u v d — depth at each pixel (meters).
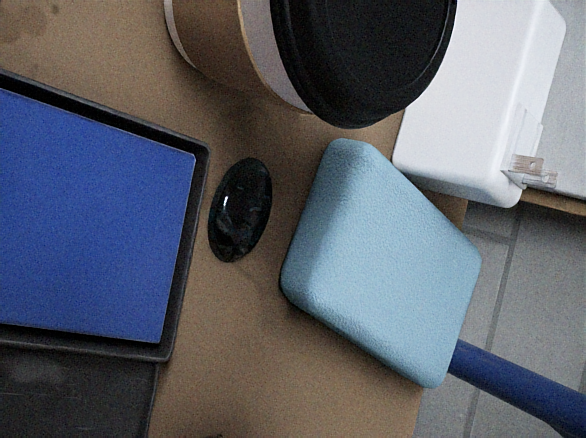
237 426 0.307
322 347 0.333
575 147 1.094
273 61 0.190
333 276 0.286
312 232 0.296
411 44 0.194
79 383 0.254
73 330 0.239
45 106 0.223
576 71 1.115
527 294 1.239
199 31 0.225
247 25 0.195
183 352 0.284
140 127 0.253
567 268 1.188
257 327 0.307
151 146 0.248
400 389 0.374
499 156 0.293
